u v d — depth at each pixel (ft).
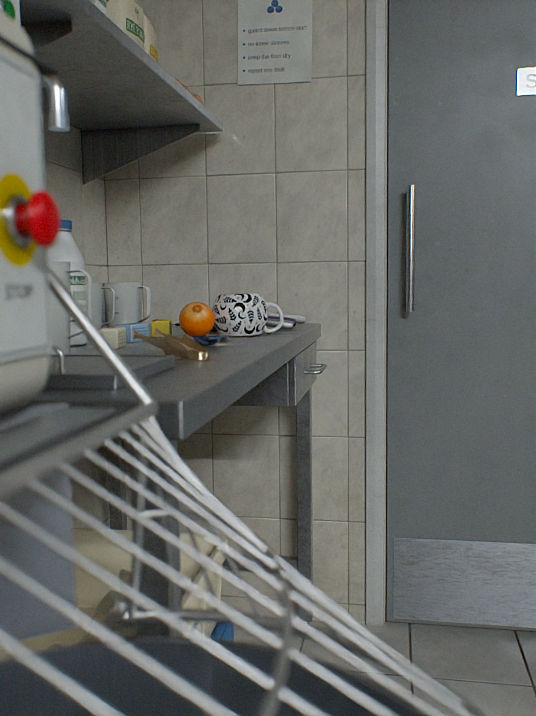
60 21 3.725
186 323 4.776
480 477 6.602
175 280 6.913
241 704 1.844
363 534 6.850
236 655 1.833
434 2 6.236
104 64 4.462
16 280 1.563
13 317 1.552
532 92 6.165
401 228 6.490
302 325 6.171
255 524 7.034
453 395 6.566
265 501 6.989
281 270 6.719
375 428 6.674
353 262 6.594
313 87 6.489
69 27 3.740
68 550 1.082
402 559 6.811
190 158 6.759
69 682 0.847
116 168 6.348
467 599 6.741
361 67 6.396
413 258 6.315
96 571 1.075
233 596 7.161
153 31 5.248
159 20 6.672
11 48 1.554
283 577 1.425
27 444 1.372
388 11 6.441
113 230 6.969
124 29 4.658
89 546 4.844
